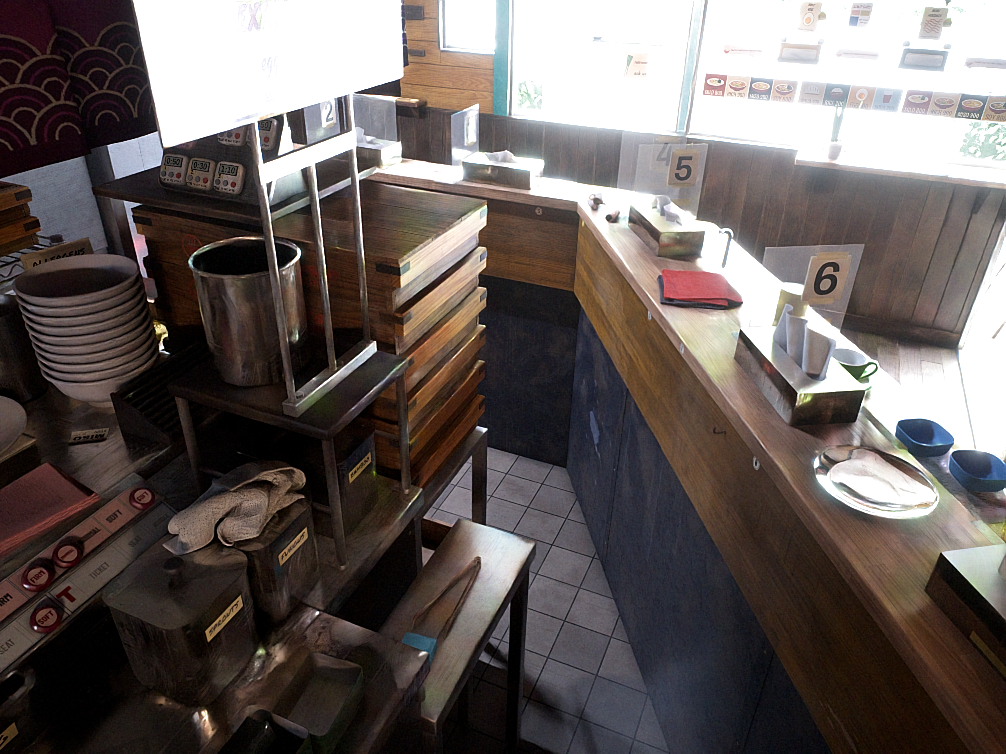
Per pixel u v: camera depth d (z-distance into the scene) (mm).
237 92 891
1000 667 883
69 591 1063
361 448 1315
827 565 1121
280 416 1156
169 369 1383
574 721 2039
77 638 1150
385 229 1412
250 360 1195
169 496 1438
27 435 1306
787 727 1333
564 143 4252
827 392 1300
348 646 1147
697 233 1992
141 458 1262
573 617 2347
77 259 1375
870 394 1806
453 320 1550
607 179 4249
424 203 1549
